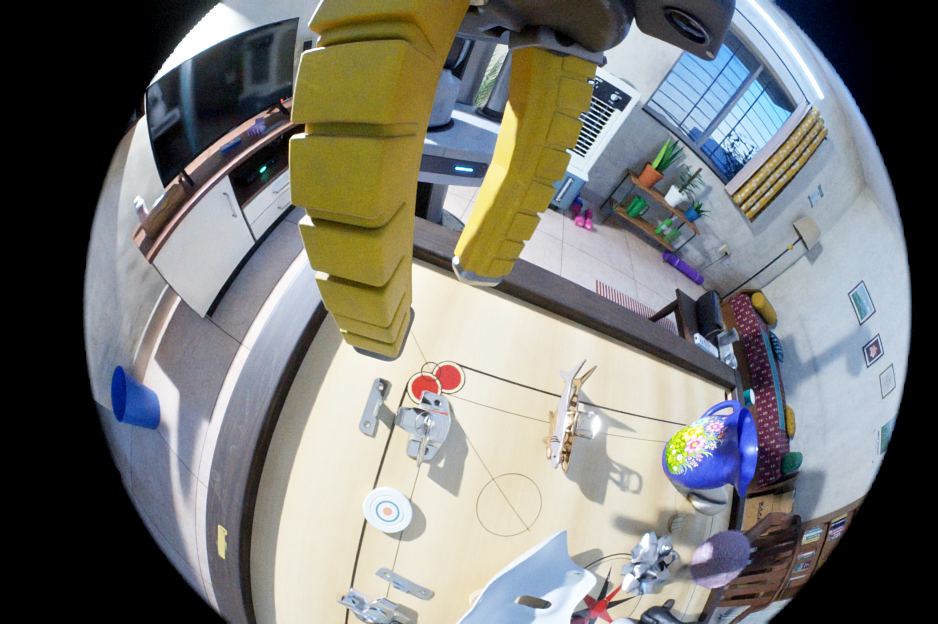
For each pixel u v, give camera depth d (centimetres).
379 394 19.9
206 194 37.4
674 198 149.6
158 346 37.6
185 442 32.4
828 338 91.9
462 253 10.4
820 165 59.6
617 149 151.6
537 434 23.1
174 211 27.4
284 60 41.6
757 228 149.6
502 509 18.4
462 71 41.1
